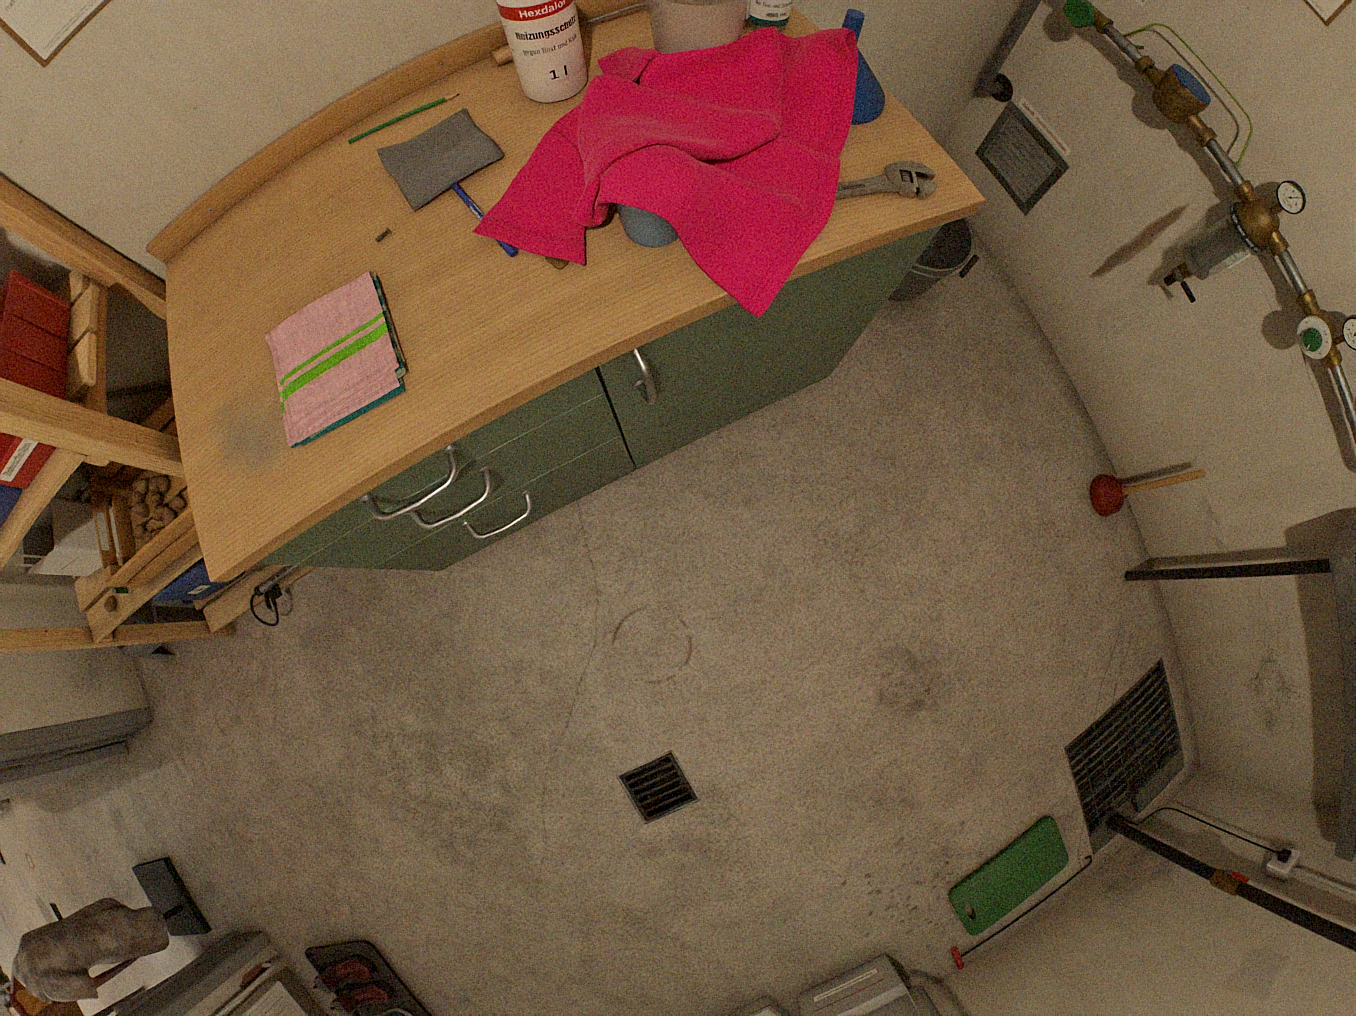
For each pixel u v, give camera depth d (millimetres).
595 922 1219
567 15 434
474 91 568
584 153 488
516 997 1179
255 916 1193
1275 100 347
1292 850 591
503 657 1313
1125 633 1295
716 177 463
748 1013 1134
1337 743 596
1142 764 1244
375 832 1250
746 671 1305
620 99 507
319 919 1203
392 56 506
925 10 742
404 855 1242
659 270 527
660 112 506
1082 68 737
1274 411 714
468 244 535
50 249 337
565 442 819
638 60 515
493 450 701
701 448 1371
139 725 1218
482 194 543
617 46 575
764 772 1272
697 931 1214
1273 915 501
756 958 1198
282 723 1287
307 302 531
